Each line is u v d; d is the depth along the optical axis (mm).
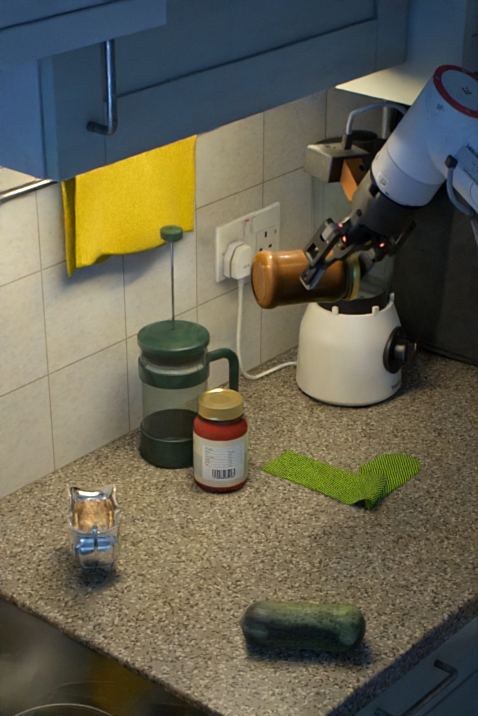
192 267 2158
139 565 1876
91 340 2045
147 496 2021
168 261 2112
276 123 2194
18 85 1442
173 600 1810
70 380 2040
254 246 2240
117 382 2117
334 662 1705
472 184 1587
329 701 1645
